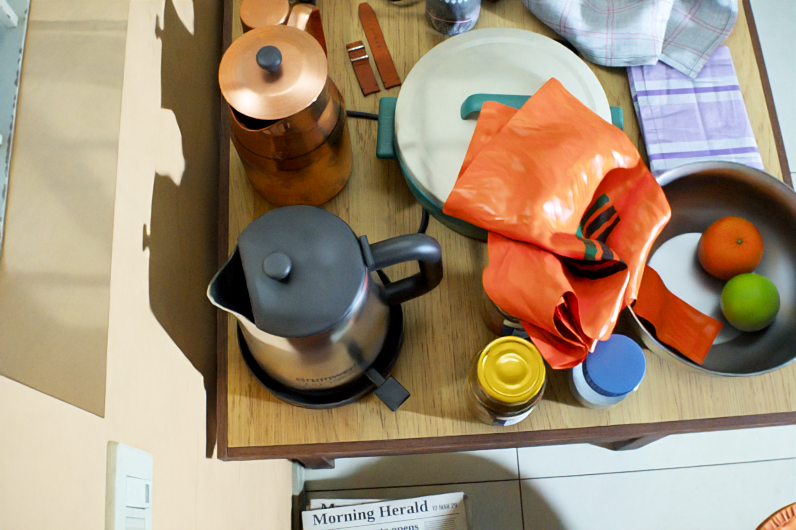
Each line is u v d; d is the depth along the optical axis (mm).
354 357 797
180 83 863
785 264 908
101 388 597
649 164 958
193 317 868
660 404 883
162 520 710
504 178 811
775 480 1577
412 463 1605
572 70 906
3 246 632
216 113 1037
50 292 620
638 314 867
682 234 940
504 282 778
